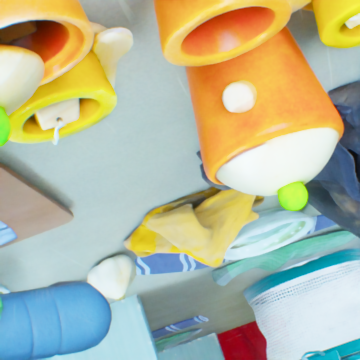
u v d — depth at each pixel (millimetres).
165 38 377
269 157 459
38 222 667
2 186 568
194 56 402
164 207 771
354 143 661
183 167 693
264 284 1313
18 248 748
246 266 1153
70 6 321
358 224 844
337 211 844
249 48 413
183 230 768
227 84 464
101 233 793
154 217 771
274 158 459
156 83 523
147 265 951
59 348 183
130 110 549
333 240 1150
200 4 365
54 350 182
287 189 476
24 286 881
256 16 404
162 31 380
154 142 618
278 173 466
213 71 470
